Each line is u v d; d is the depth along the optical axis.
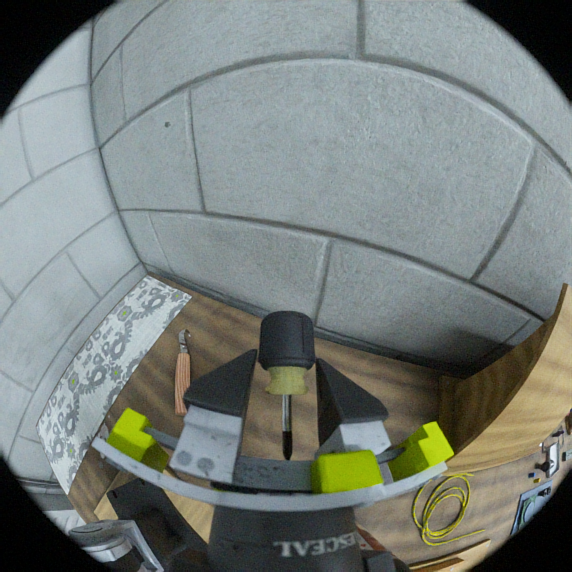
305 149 0.148
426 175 0.119
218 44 0.067
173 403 0.221
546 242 0.065
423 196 0.134
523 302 0.123
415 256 0.179
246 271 0.313
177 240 0.330
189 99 0.127
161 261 0.424
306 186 0.177
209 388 0.066
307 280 0.274
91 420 0.143
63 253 0.215
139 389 0.223
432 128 0.086
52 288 0.194
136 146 0.189
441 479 0.115
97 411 0.161
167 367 0.265
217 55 0.079
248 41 0.065
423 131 0.093
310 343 0.111
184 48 0.065
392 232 0.174
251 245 0.267
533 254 0.086
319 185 0.171
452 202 0.121
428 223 0.149
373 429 0.059
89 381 0.196
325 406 0.082
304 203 0.192
